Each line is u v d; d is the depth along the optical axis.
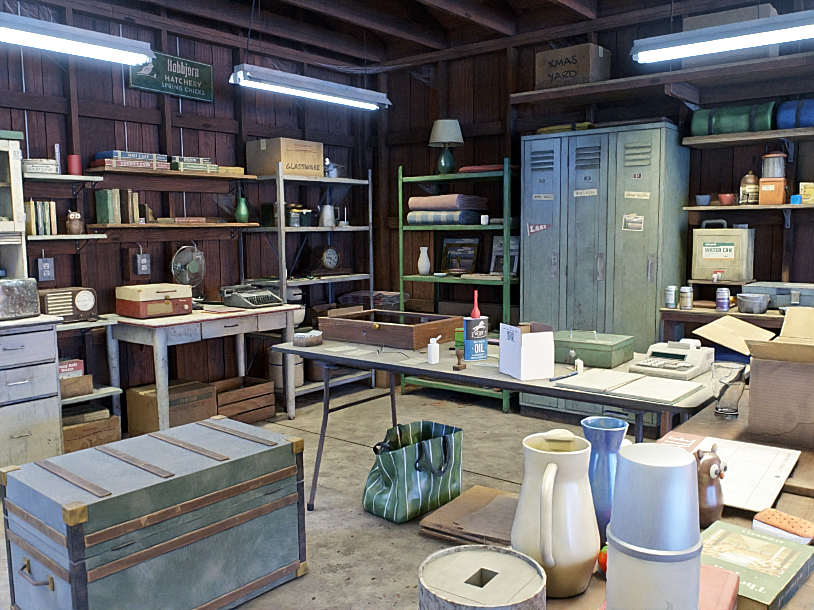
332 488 3.408
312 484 3.136
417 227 5.057
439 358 2.783
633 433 4.195
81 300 3.843
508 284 4.642
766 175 4.096
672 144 4.006
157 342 3.828
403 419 4.622
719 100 4.096
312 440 4.185
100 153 4.046
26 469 2.206
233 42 4.836
